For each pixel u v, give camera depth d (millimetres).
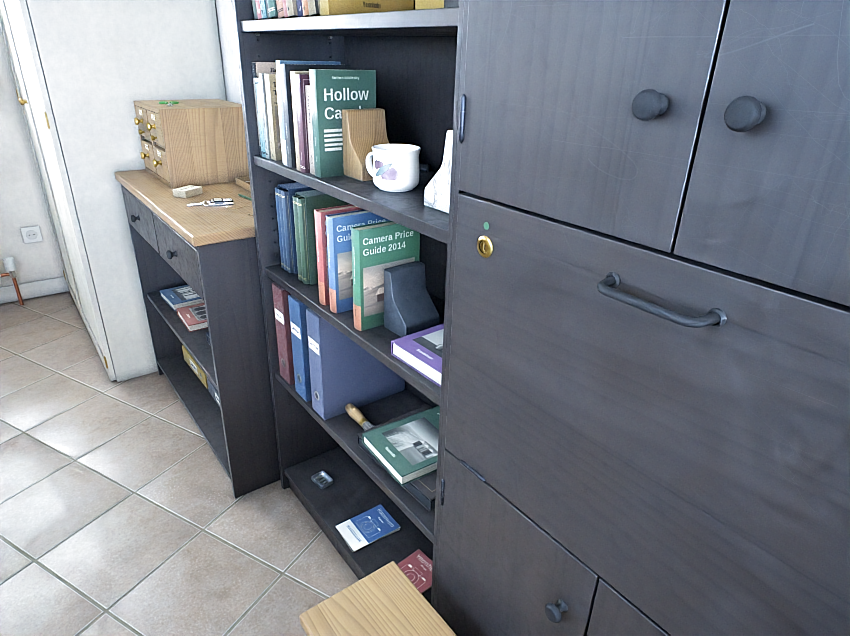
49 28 1818
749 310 479
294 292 1362
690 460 560
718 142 467
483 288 751
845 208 408
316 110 1093
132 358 2357
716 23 447
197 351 1839
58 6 1812
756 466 507
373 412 1453
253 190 1400
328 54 1392
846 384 434
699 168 485
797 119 418
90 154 2009
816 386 451
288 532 1648
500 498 833
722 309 498
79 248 2095
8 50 2631
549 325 671
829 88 398
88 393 2274
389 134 1343
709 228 490
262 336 1618
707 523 561
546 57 584
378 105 1351
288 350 1515
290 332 1498
